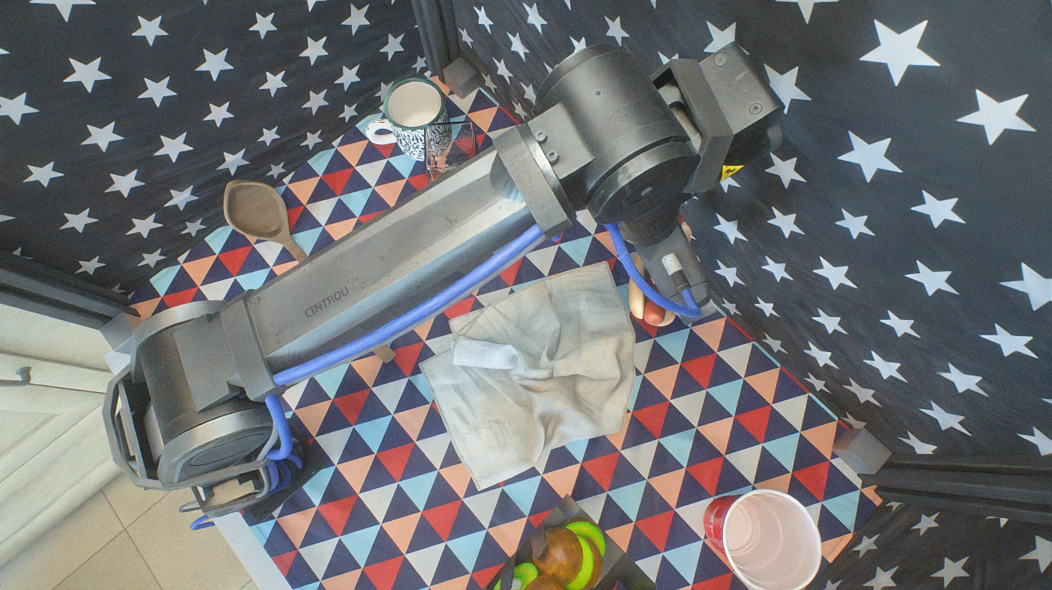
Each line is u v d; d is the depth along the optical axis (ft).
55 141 1.696
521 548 2.020
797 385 2.233
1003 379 1.379
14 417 3.098
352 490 2.142
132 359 1.066
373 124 2.394
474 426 2.187
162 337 0.973
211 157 2.175
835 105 1.213
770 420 2.193
